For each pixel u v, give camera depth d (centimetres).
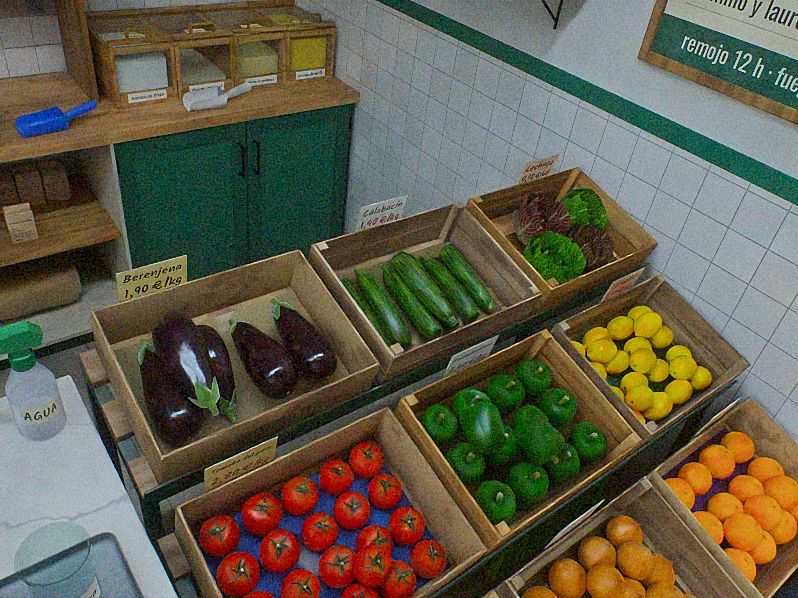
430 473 112.5
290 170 256.0
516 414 130.3
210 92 228.3
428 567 108.2
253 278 126.8
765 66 134.8
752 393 159.3
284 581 101.7
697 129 151.5
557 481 125.7
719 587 123.4
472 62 202.1
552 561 126.1
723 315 159.5
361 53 246.6
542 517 121.3
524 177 162.6
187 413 104.2
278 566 102.4
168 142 217.7
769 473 145.8
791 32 129.1
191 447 97.9
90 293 256.9
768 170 140.7
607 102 167.8
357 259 144.5
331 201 278.3
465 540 109.6
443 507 112.3
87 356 115.1
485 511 114.6
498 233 148.9
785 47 130.7
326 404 115.8
